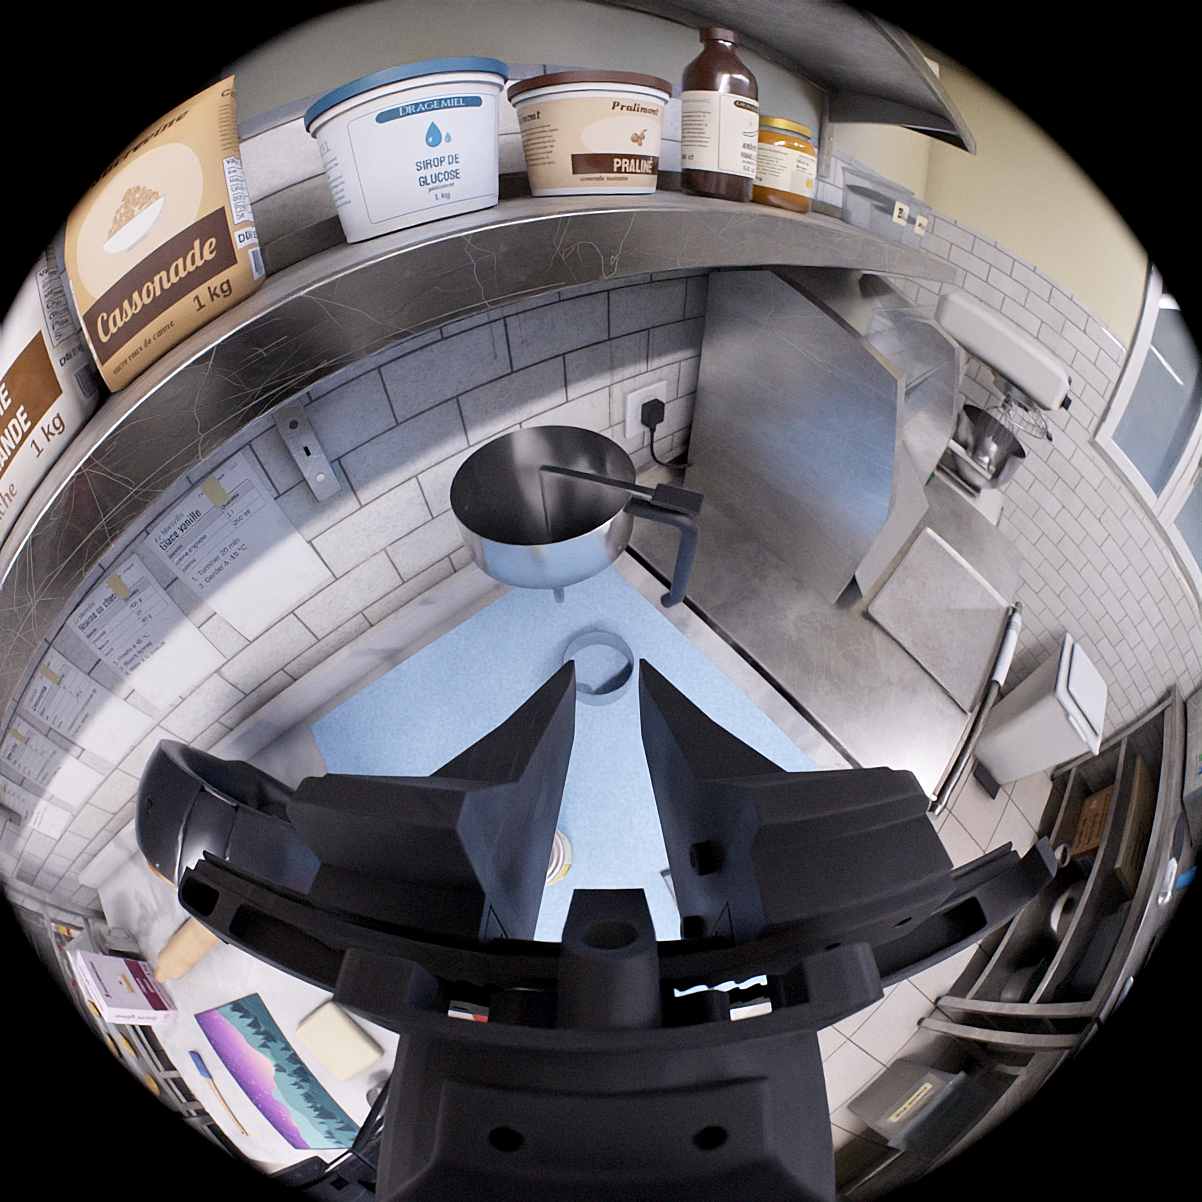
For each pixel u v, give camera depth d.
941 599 0.630
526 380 0.489
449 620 0.637
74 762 0.246
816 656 0.586
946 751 0.484
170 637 0.343
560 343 0.478
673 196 0.227
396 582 0.572
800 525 0.605
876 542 0.625
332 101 0.064
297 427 0.327
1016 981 0.491
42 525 0.052
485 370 0.444
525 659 0.594
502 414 0.504
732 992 0.051
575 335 0.482
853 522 0.518
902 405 0.380
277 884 0.054
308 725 0.542
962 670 0.551
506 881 0.064
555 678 0.112
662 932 0.397
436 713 0.553
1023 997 0.436
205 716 0.441
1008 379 0.635
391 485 0.468
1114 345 0.324
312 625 0.510
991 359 0.637
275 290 0.110
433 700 0.563
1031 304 0.549
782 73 0.208
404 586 0.588
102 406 0.114
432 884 0.052
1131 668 0.660
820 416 0.468
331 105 0.066
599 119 0.152
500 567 0.359
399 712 0.553
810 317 0.388
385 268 0.106
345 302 0.106
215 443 0.105
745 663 0.585
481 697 0.565
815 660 0.582
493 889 0.056
